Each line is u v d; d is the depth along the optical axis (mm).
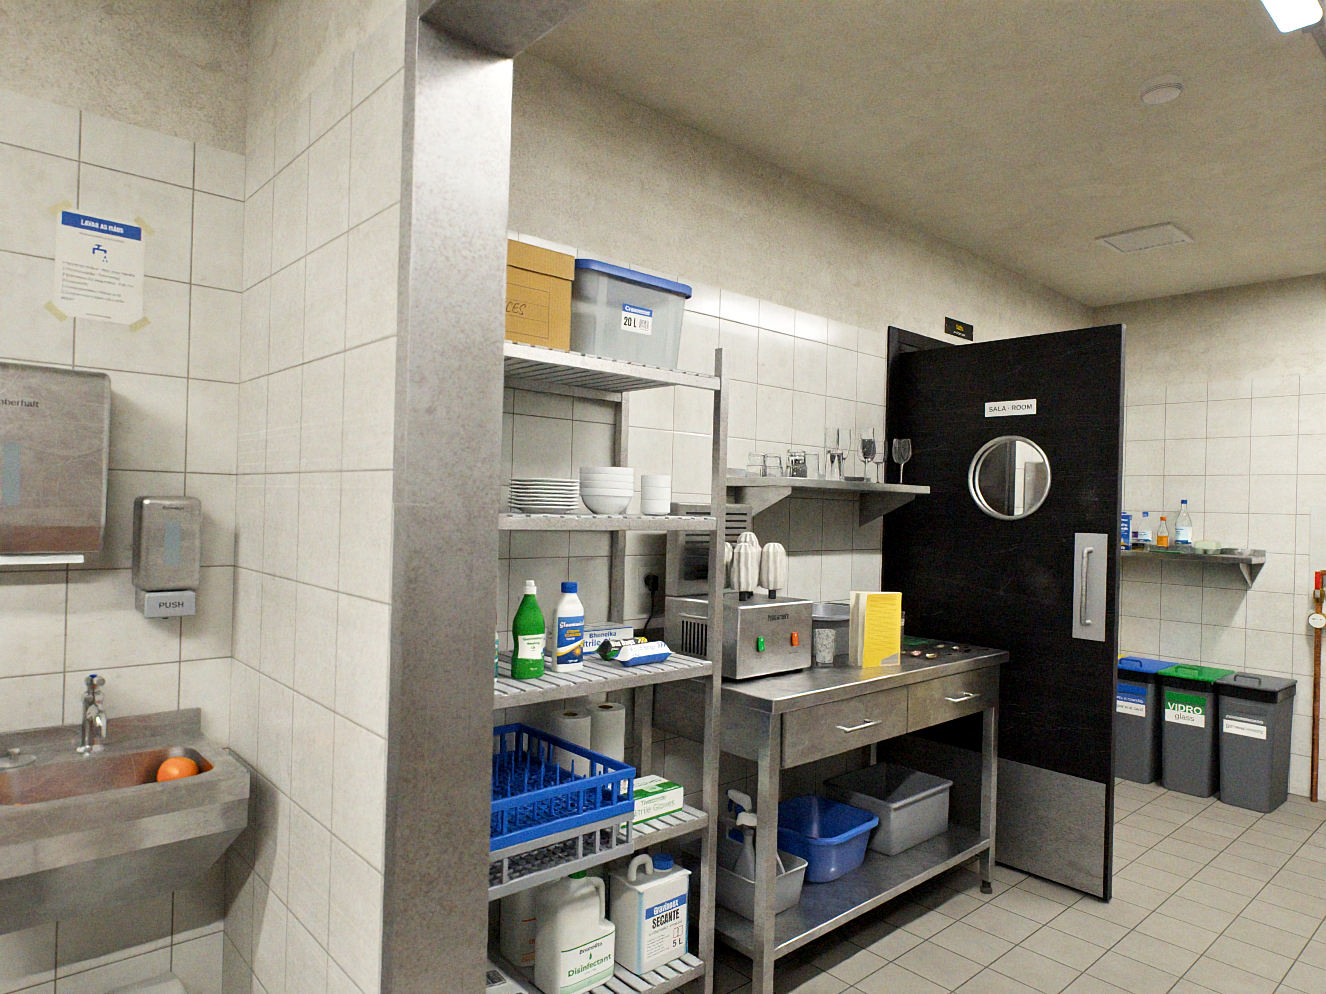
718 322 2836
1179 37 2153
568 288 1960
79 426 1534
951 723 3376
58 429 1513
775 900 2371
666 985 2112
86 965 1665
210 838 1495
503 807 1700
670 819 2151
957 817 3347
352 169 1381
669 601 2515
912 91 2466
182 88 1752
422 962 1230
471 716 1275
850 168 3033
